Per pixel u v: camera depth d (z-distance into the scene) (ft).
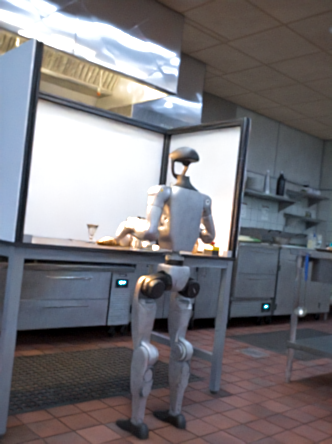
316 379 11.028
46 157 9.152
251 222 20.802
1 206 6.675
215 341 9.241
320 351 9.879
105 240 8.143
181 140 10.736
